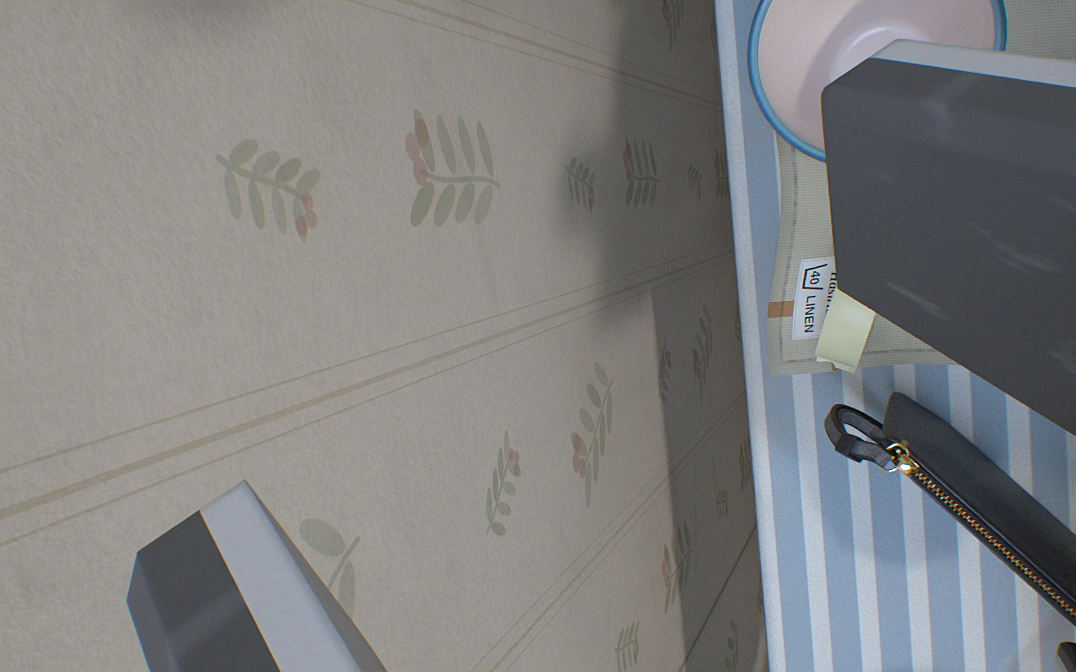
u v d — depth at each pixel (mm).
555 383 471
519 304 436
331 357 301
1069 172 55
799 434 487
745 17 467
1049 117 57
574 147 513
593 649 500
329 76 308
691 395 717
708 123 820
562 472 473
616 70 589
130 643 223
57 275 210
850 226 75
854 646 493
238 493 56
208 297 252
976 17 370
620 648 540
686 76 755
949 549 468
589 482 508
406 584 335
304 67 296
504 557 408
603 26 570
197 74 253
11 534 196
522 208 445
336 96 311
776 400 489
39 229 206
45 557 203
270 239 277
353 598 305
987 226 63
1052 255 60
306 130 295
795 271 473
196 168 251
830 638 497
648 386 616
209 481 249
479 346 397
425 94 366
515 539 419
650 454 612
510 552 414
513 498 419
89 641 212
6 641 194
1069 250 58
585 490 502
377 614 317
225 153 261
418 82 361
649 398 617
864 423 435
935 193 65
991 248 64
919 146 64
